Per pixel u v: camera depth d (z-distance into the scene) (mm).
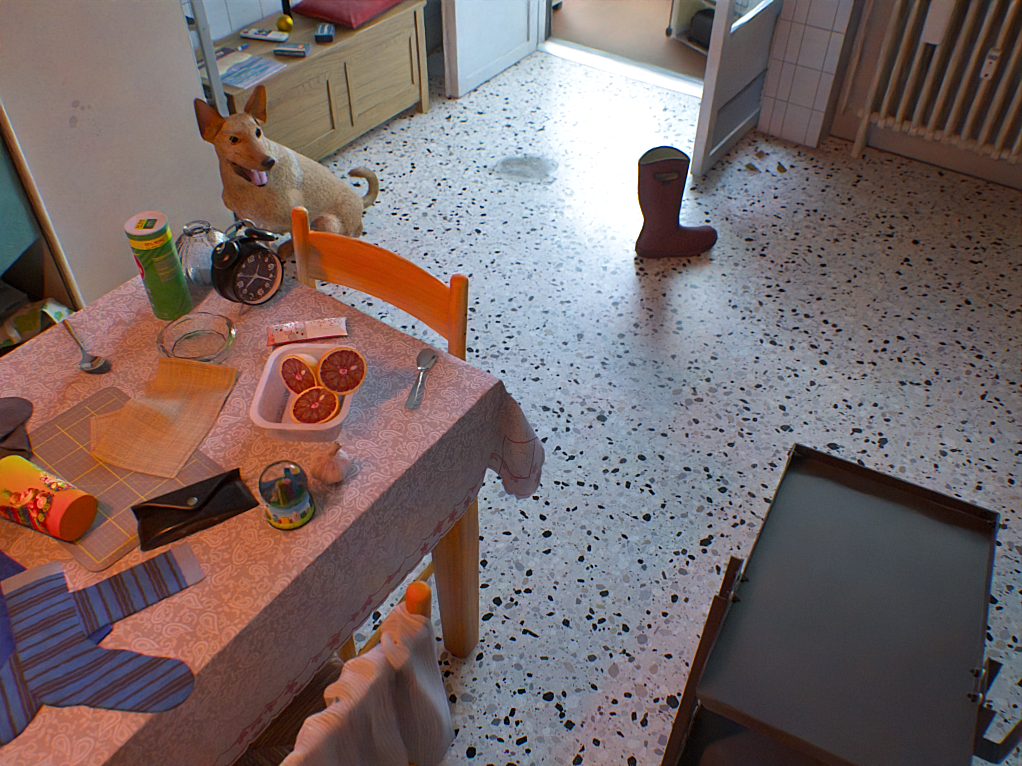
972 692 1066
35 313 2543
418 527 1392
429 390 1408
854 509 1327
